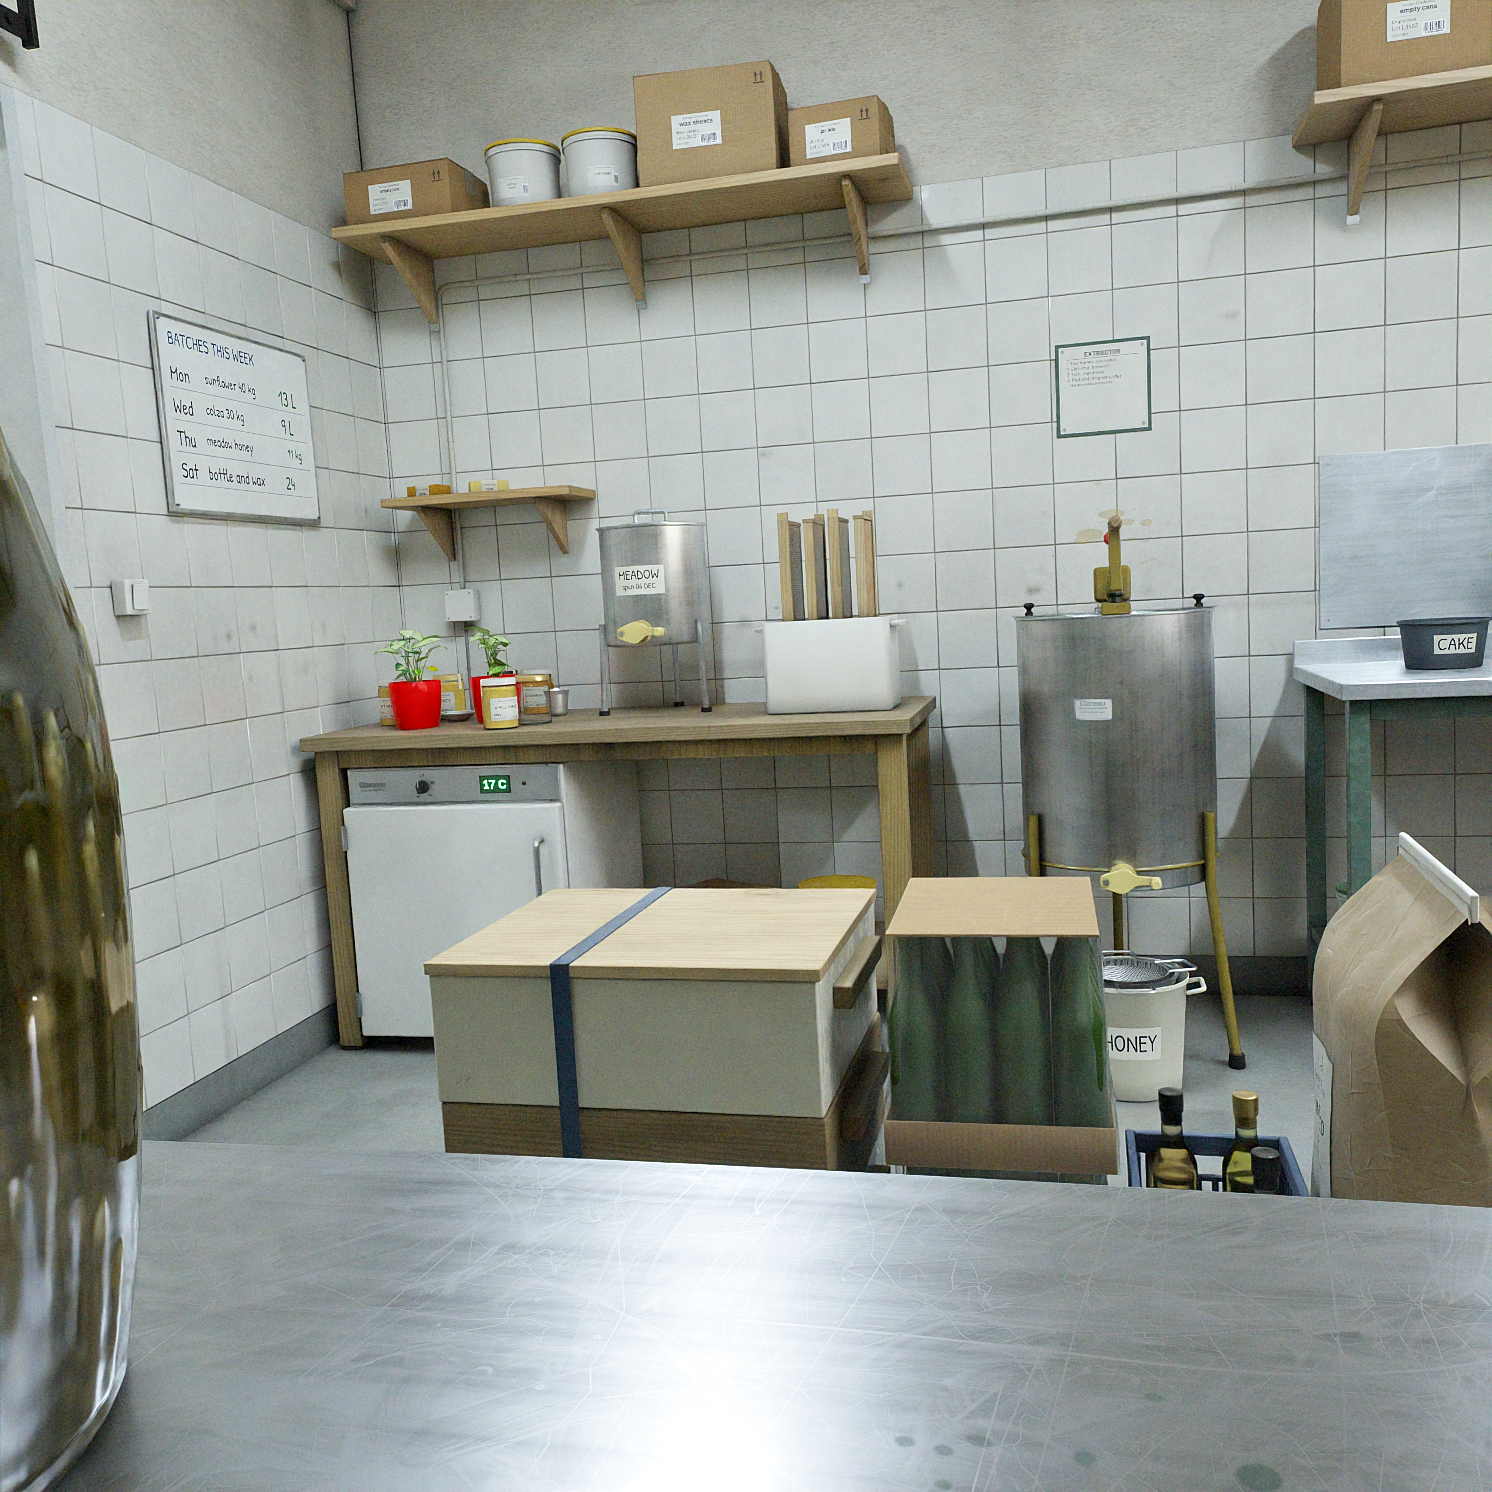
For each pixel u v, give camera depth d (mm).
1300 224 3183
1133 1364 371
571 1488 333
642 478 3633
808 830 3639
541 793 3180
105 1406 369
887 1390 365
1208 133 3209
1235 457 3275
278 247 3310
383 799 3280
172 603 2877
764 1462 338
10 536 338
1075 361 3332
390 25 3653
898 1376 371
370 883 3273
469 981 1661
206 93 3062
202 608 2975
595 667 3728
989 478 3417
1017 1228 452
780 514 3136
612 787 3498
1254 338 3235
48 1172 327
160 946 2809
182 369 2910
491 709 3181
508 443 3711
